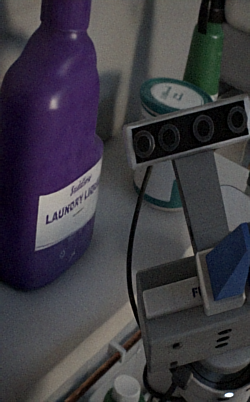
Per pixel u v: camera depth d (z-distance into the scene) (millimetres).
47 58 806
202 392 495
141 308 420
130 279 553
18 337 814
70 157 845
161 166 1053
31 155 810
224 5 1466
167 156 507
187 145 507
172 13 1290
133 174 1152
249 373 514
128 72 1223
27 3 946
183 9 1321
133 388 1309
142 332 459
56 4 802
